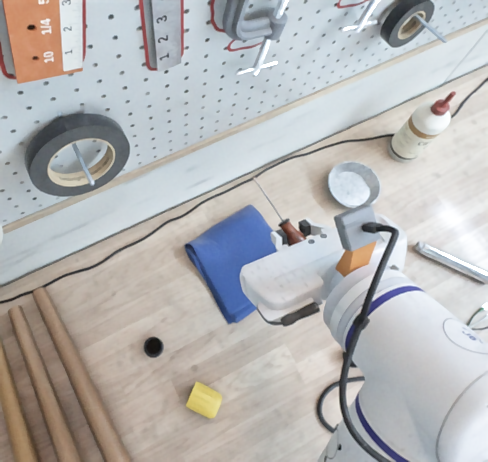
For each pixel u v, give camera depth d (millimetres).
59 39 385
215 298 875
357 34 643
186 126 638
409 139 928
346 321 445
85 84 468
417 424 375
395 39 636
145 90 523
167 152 678
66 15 368
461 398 348
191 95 577
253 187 969
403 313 412
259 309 503
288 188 970
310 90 725
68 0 357
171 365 830
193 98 585
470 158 1008
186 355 837
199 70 539
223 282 877
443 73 1030
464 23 786
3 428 785
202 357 836
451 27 772
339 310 454
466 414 341
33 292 852
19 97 440
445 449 352
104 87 486
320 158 999
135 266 897
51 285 879
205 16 465
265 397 813
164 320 859
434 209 959
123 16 414
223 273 885
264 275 524
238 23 452
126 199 815
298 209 952
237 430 792
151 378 821
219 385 819
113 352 836
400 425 388
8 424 762
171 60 483
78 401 804
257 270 533
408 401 380
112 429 764
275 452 781
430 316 404
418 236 936
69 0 357
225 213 945
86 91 478
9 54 392
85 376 795
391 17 611
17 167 536
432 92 1072
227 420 798
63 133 476
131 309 866
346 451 434
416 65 914
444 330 390
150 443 782
